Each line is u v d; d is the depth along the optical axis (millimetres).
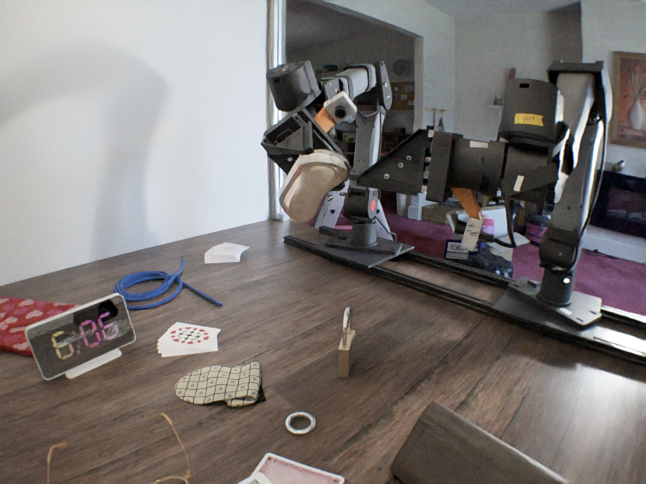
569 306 548
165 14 813
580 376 418
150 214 942
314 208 474
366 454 332
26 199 677
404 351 515
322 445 345
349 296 693
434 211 4071
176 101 916
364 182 406
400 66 4719
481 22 3738
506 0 3049
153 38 812
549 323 519
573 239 493
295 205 476
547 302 560
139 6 753
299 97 504
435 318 606
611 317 548
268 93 1132
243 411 391
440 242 3430
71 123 722
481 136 4179
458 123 4365
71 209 772
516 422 357
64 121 707
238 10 966
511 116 319
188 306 638
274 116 1139
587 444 302
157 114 886
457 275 785
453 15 3828
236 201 1145
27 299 573
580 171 490
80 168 767
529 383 421
